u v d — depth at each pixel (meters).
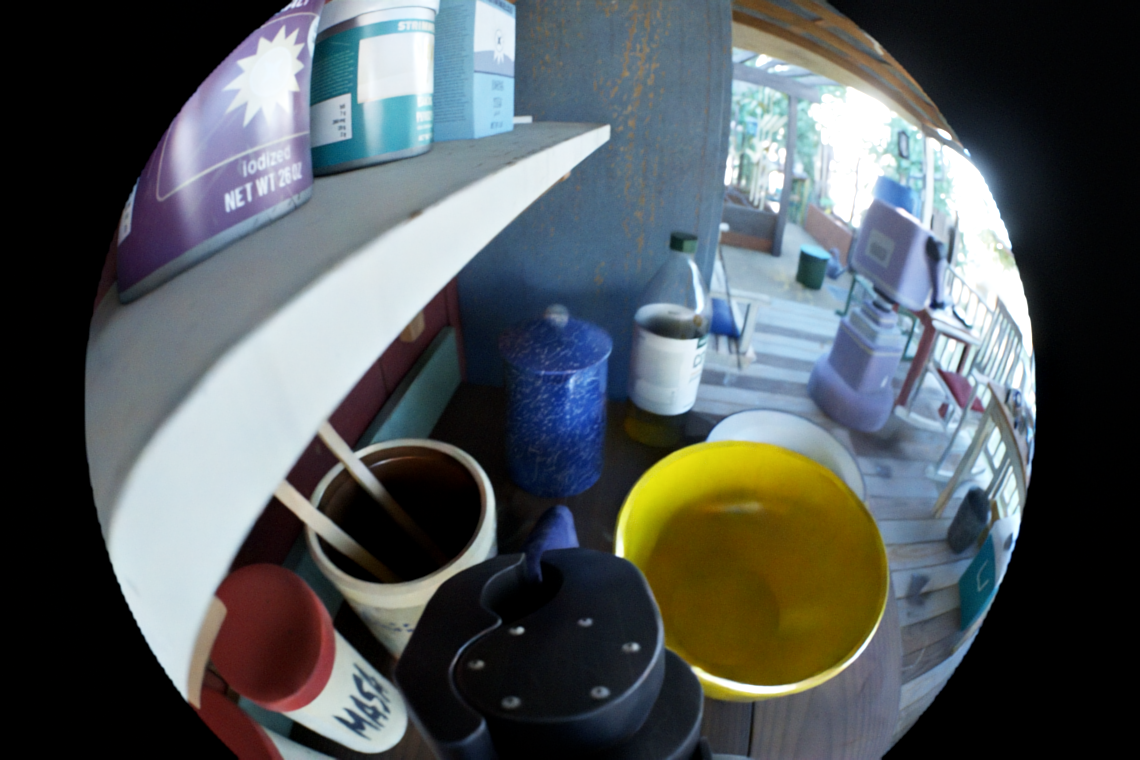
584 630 0.096
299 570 0.331
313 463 0.386
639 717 0.072
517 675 0.080
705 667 0.346
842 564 0.367
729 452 0.436
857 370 1.933
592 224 0.598
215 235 0.069
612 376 0.745
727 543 0.457
